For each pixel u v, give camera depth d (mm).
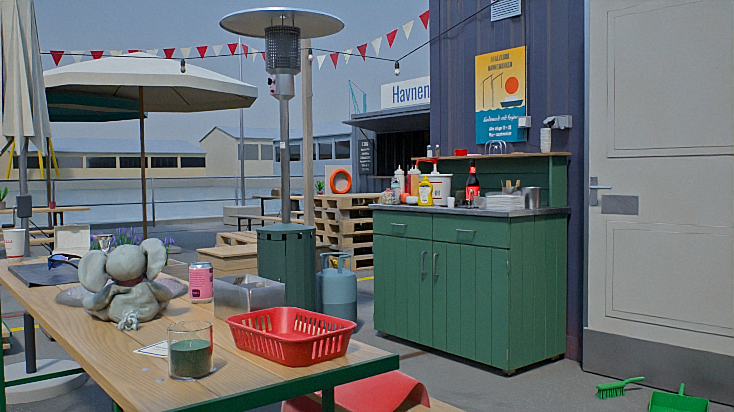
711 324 2888
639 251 3129
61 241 2760
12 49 3081
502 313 3283
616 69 3175
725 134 2809
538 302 3414
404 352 3817
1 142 3102
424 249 3748
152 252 1473
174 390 1018
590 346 3354
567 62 3576
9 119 3079
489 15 4025
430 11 4428
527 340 3363
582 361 3551
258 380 1065
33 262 2564
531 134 3780
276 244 3799
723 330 2851
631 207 3154
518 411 2847
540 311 3428
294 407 2021
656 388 3112
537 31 3711
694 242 2930
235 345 1285
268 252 3822
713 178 2860
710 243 2877
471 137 4173
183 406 945
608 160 3236
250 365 1149
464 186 4182
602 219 3275
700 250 2911
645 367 3134
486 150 4095
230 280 1574
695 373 2953
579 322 3564
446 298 3619
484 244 3364
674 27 2952
